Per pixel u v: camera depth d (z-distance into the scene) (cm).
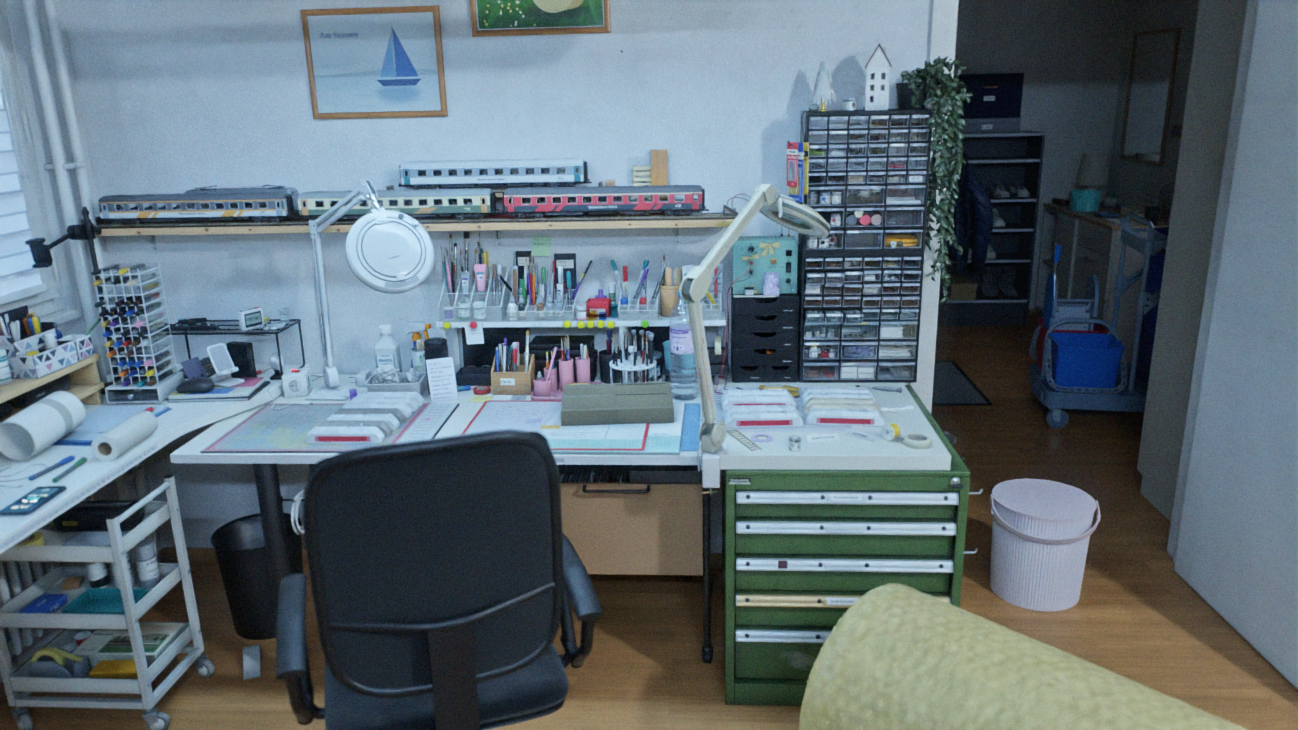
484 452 163.5
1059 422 461.4
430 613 171.2
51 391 270.9
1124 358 450.0
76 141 295.3
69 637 276.5
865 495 241.1
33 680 252.5
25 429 251.2
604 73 292.4
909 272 284.7
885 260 294.3
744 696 260.6
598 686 271.3
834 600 249.8
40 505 213.9
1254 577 279.8
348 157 305.1
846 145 276.5
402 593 168.3
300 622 183.4
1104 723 170.6
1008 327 654.3
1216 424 298.5
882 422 258.6
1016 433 457.6
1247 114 280.1
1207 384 303.3
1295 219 259.1
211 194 297.0
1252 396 279.6
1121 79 633.0
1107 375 446.6
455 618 170.7
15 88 278.3
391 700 187.6
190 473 341.4
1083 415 479.8
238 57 298.5
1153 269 458.7
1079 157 651.6
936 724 184.2
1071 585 302.2
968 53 637.4
